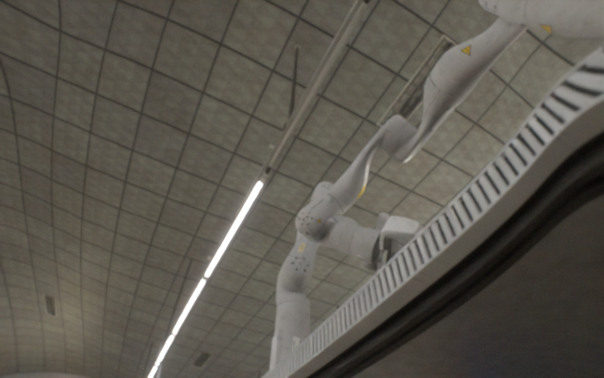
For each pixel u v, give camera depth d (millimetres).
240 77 3516
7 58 3380
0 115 3846
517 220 298
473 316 461
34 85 3564
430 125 702
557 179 264
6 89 3613
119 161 4279
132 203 4757
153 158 4232
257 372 8595
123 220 4996
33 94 3640
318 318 6631
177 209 4802
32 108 3764
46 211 4974
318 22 3141
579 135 237
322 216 759
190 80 3553
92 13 3053
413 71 3409
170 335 3648
